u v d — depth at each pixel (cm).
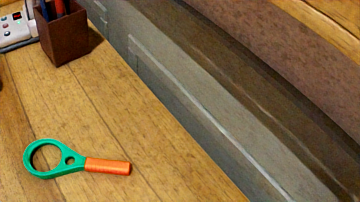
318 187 28.5
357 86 20.7
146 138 40.7
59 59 47.5
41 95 43.7
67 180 34.5
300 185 30.8
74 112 42.2
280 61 26.9
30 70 47.2
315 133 24.5
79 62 50.0
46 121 40.4
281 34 25.4
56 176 34.3
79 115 42.0
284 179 32.9
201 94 40.8
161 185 36.0
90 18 67.9
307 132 25.3
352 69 20.6
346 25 12.0
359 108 21.2
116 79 48.1
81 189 34.0
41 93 43.9
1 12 59.6
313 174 28.5
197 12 33.8
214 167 38.7
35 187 33.0
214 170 38.4
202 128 44.4
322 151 24.5
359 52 12.0
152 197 34.7
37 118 40.5
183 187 36.1
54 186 33.6
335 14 12.3
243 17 28.5
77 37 47.5
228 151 39.7
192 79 41.2
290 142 29.8
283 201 33.5
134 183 35.7
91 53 52.1
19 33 49.6
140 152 39.0
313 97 25.1
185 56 40.3
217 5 30.9
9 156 35.3
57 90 44.8
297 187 31.4
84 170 35.9
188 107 44.0
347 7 11.6
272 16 25.4
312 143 25.2
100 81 47.4
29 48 51.3
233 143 37.9
